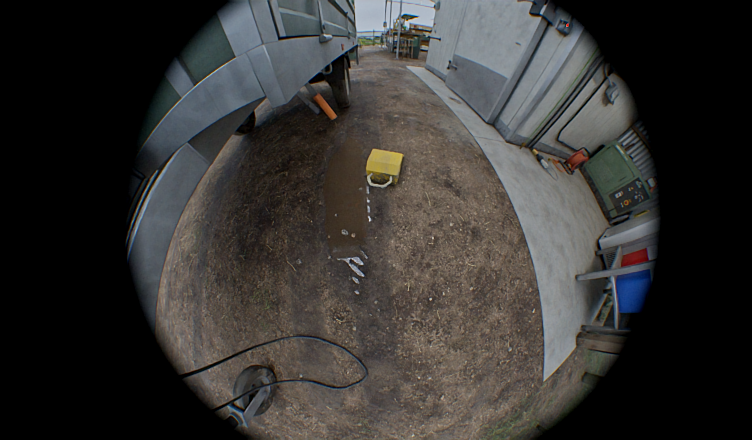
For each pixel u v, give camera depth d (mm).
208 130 120
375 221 555
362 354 345
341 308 410
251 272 417
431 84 1359
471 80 949
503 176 711
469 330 386
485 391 252
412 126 851
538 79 422
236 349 250
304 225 528
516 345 336
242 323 314
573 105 417
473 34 620
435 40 1269
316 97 293
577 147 814
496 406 198
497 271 484
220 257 413
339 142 743
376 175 589
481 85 862
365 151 718
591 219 663
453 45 1007
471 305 429
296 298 407
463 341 369
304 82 150
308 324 372
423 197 612
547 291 426
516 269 487
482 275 479
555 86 364
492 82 736
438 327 397
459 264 496
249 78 73
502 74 613
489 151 803
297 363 293
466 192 643
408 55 3000
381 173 570
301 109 967
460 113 1016
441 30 1035
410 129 833
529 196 668
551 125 635
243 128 737
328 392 254
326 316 392
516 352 320
